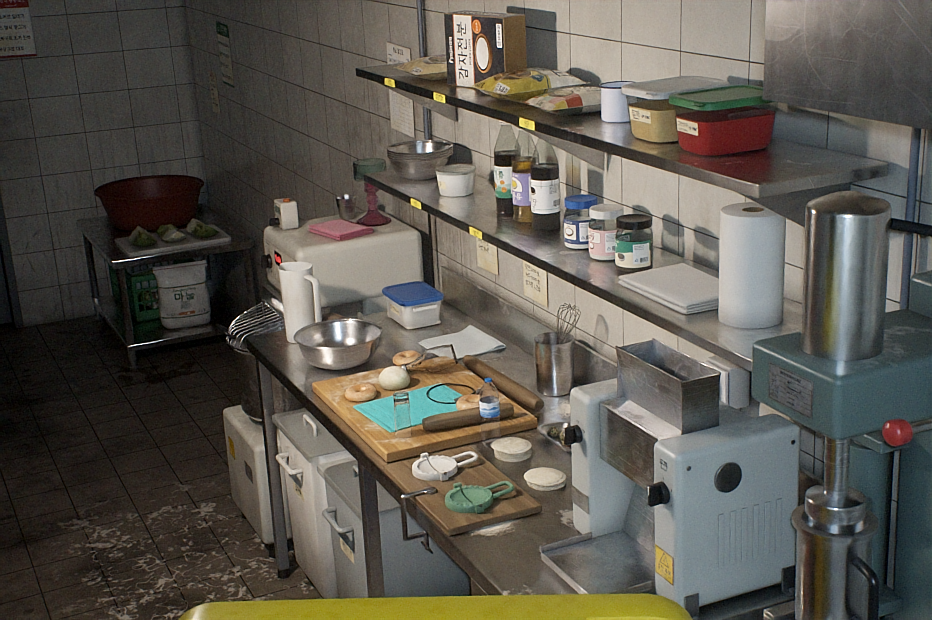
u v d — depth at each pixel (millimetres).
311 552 4149
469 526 2871
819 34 1354
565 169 3559
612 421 2634
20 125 6886
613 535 2764
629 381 2645
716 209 2957
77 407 6016
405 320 4169
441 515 2912
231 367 6409
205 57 6871
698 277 2863
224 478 5209
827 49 1347
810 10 1360
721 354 2520
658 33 3045
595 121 2992
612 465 2668
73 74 6925
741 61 2785
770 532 2533
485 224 3481
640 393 2618
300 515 4184
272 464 4305
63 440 5662
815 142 2617
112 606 4334
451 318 4268
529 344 3902
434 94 3536
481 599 1733
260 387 4221
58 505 5066
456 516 2904
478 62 3504
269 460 4297
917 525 2218
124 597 4383
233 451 4702
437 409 3456
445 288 4417
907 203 2382
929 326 2062
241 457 4604
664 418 2560
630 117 2757
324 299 4373
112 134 7088
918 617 2261
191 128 7254
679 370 2601
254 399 4489
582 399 2684
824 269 1911
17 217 7003
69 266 7183
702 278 2855
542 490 3045
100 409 5977
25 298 7134
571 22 3393
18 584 4511
